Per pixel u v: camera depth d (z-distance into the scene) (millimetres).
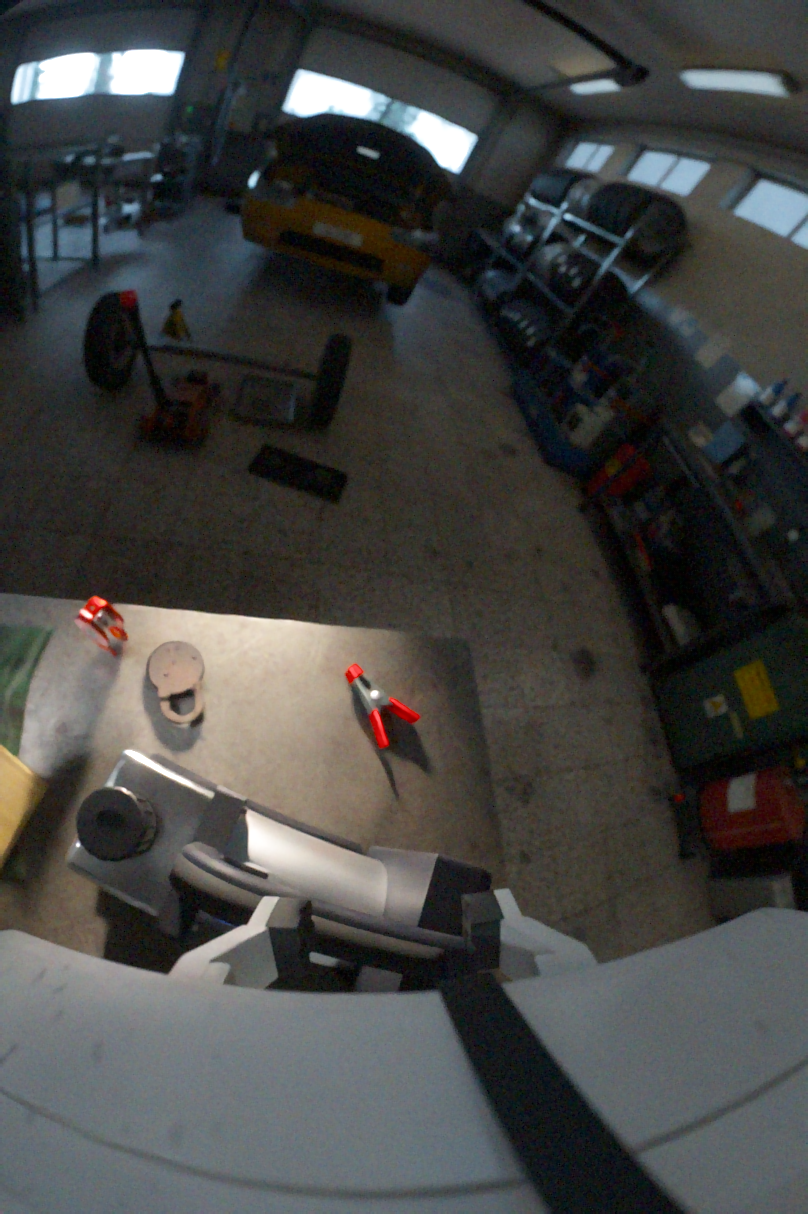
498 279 3984
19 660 304
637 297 2767
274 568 1441
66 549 1088
